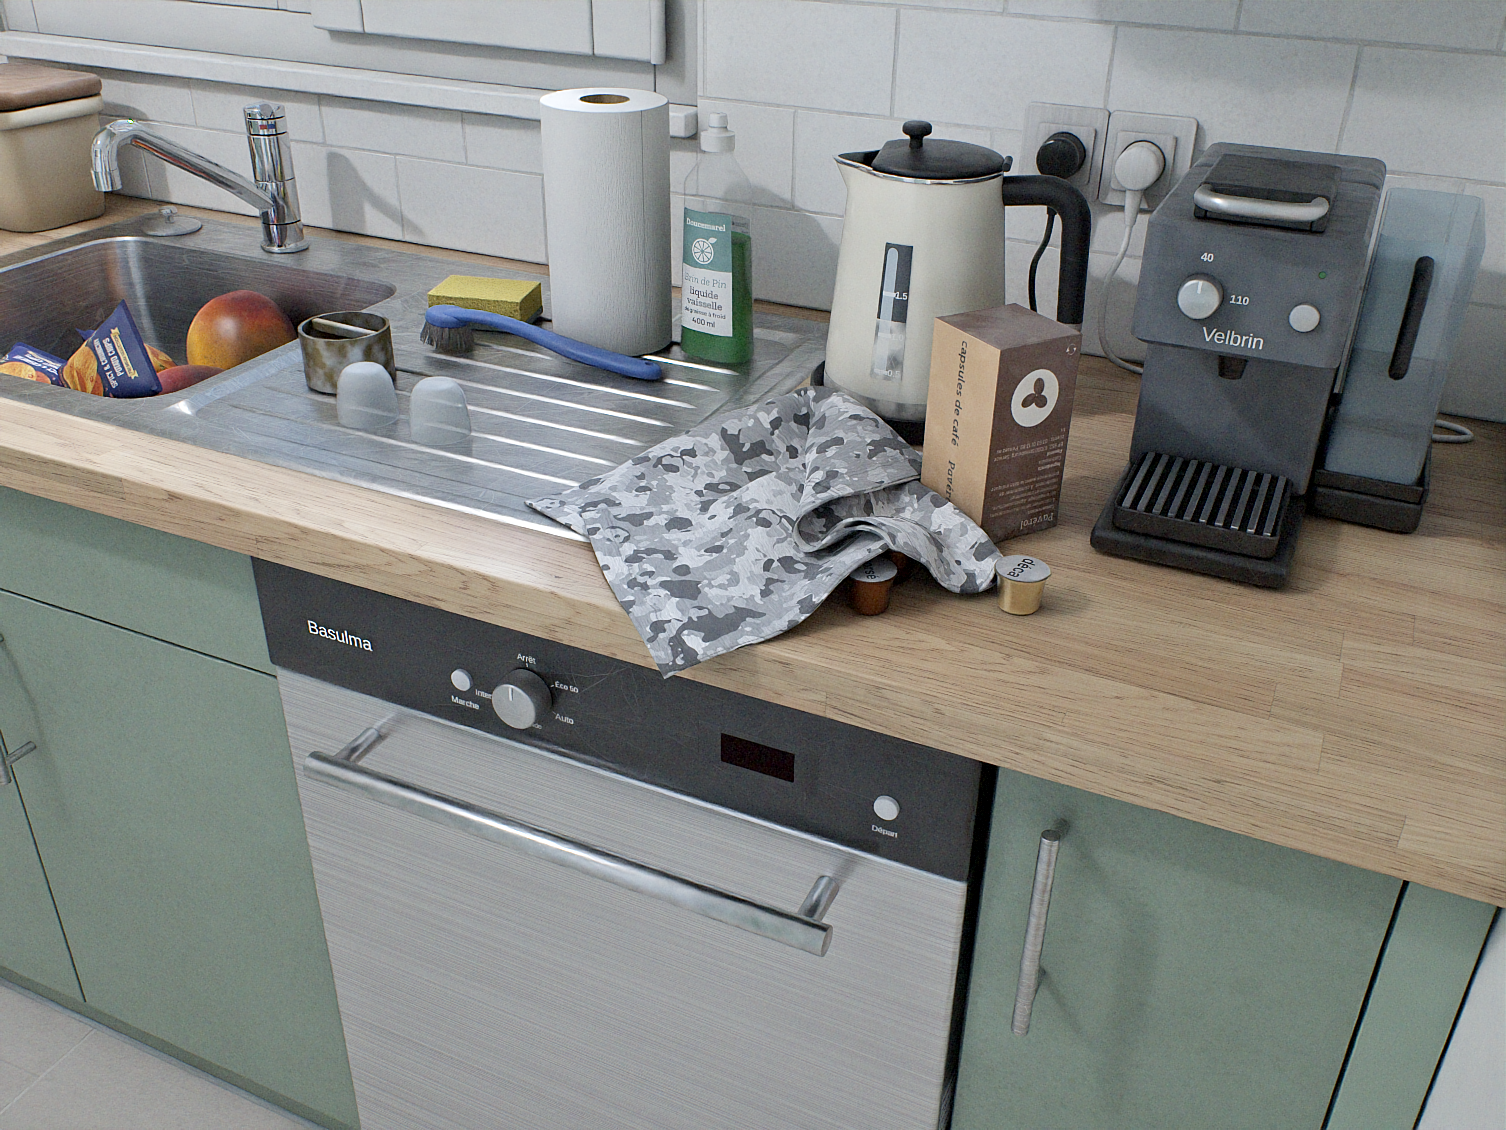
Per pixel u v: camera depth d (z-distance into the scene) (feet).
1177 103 3.881
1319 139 3.768
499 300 4.385
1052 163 3.966
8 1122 5.239
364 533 3.193
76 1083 5.402
